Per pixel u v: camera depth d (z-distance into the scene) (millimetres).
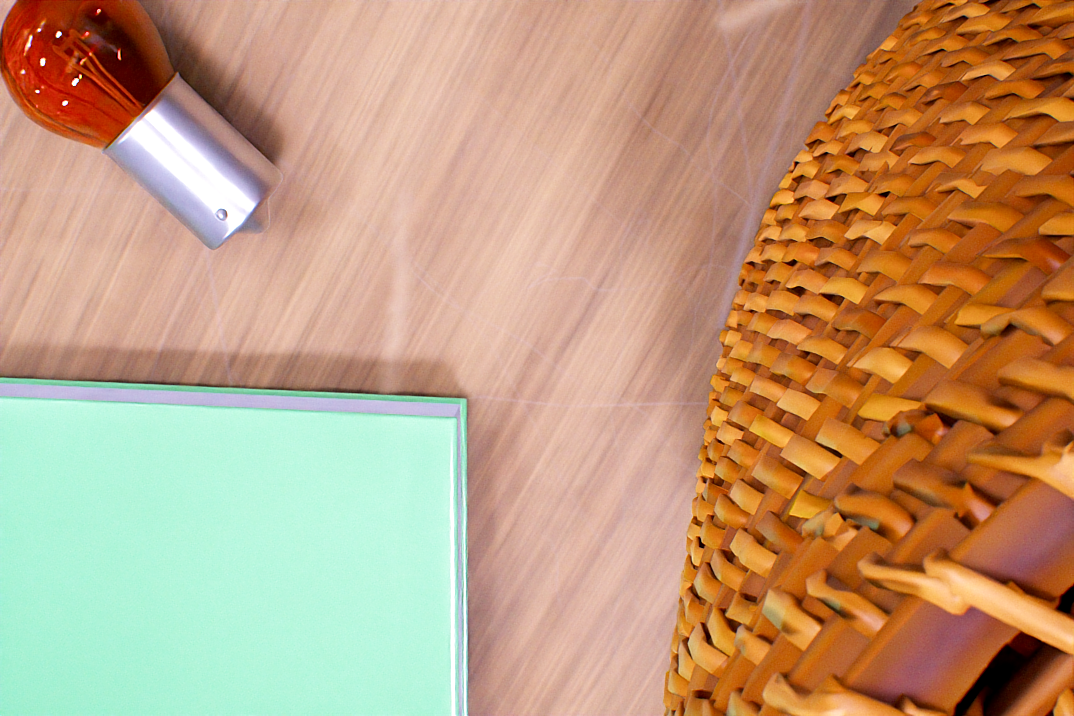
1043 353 131
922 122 220
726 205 311
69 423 323
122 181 323
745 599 163
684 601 204
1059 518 115
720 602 176
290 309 325
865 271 191
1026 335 134
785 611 134
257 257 323
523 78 310
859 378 169
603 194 313
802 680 124
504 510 330
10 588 333
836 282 198
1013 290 149
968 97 210
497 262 318
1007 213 163
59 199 325
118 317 329
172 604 330
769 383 204
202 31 314
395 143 315
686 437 323
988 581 115
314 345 326
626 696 337
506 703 340
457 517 320
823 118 305
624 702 337
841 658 123
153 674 334
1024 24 223
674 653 221
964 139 196
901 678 119
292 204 320
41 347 333
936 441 134
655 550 329
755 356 225
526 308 320
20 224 327
